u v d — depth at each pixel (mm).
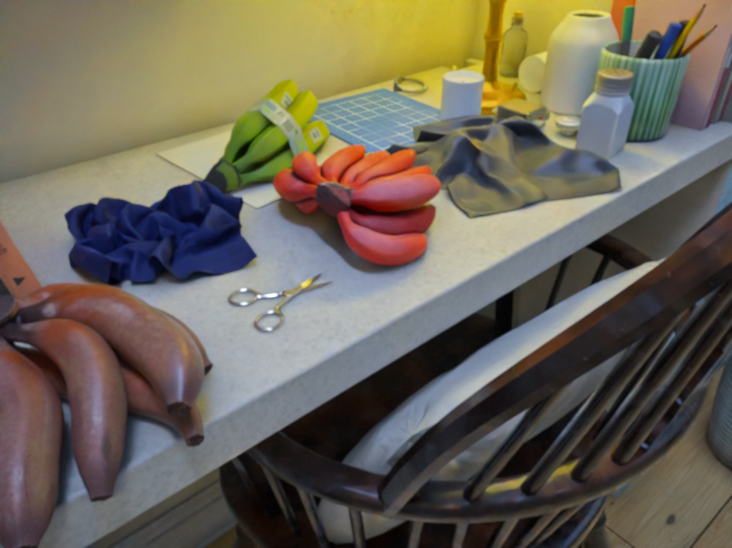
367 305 515
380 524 634
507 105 842
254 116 688
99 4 708
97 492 346
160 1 749
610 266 1094
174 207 610
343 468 527
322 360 461
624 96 732
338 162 615
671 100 780
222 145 805
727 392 1298
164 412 392
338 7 918
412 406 563
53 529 362
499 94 908
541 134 774
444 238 606
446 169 707
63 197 685
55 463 350
